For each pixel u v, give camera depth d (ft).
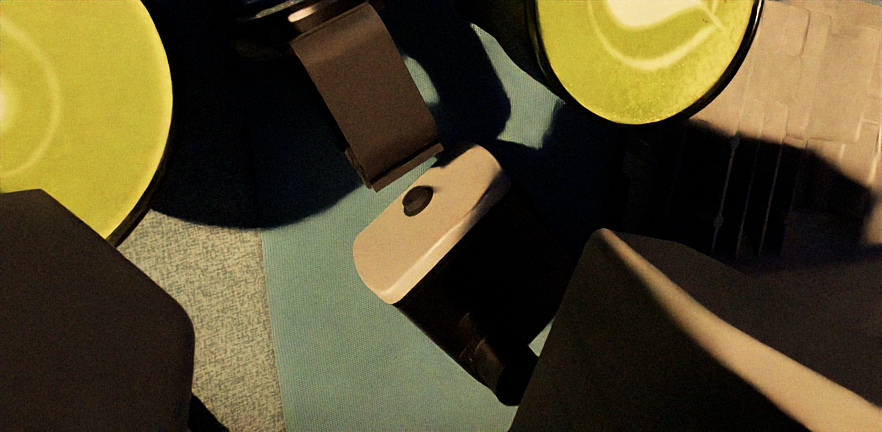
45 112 0.420
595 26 0.623
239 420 0.781
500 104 0.907
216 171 0.735
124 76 0.438
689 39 0.687
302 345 0.801
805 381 0.179
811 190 1.229
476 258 0.745
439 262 0.721
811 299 1.110
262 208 0.758
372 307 0.844
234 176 0.745
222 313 0.756
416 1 0.825
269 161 0.756
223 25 0.721
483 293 0.755
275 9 0.598
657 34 0.664
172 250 0.721
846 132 1.206
